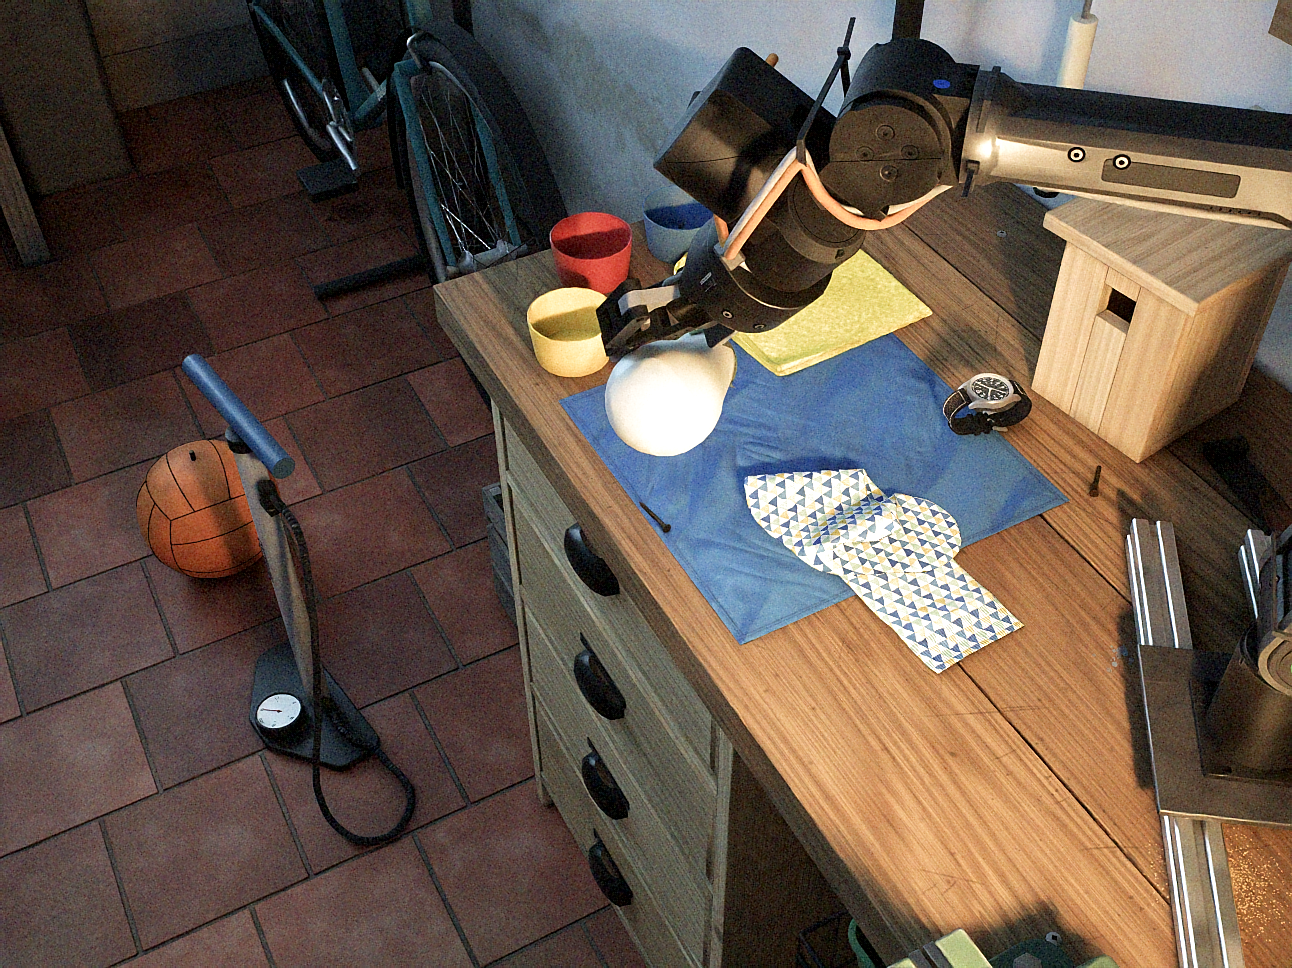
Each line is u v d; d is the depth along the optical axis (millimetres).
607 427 1213
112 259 2897
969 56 1499
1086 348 1168
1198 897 862
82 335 2719
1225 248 1081
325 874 1890
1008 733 985
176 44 3276
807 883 1385
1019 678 1019
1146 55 1276
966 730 987
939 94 676
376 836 1921
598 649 1411
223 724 2067
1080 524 1128
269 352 2678
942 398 1236
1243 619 1056
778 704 1005
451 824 1943
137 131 3255
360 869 1895
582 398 1240
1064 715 996
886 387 1247
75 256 2906
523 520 1504
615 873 1697
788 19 1793
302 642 1966
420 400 2577
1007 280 1359
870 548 1103
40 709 2093
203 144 3212
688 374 888
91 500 2399
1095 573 1090
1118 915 887
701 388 891
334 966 1797
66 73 2915
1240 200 659
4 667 2146
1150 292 1085
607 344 871
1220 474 1163
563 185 2735
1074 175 676
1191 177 659
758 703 1006
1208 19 1198
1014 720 993
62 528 2353
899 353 1280
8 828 1946
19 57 2849
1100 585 1082
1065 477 1166
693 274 817
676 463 1180
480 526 2347
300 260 2888
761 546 1112
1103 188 676
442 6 3008
